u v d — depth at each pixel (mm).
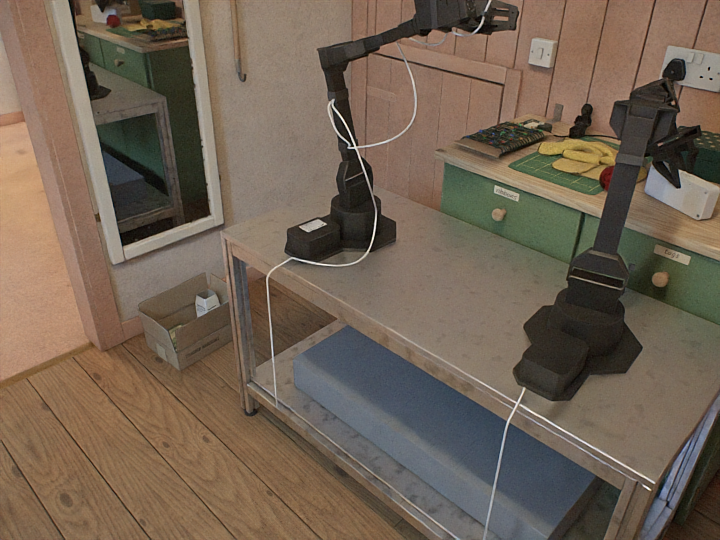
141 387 1957
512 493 1337
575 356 1066
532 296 1316
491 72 1959
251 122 2184
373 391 1599
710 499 1629
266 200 2377
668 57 1578
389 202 1693
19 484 1637
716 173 1474
